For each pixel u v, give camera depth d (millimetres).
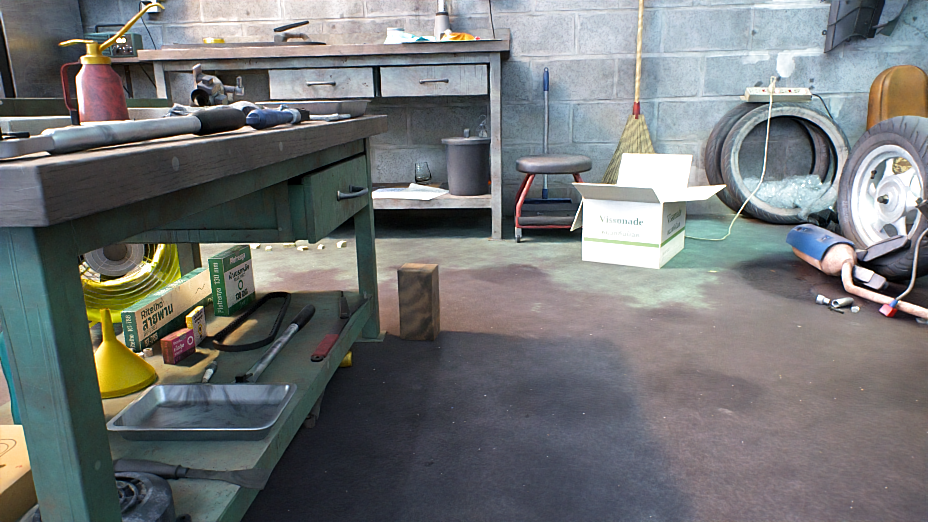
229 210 1107
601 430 1157
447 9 3047
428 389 1336
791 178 3124
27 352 476
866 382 1325
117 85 1176
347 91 2615
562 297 1927
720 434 1135
